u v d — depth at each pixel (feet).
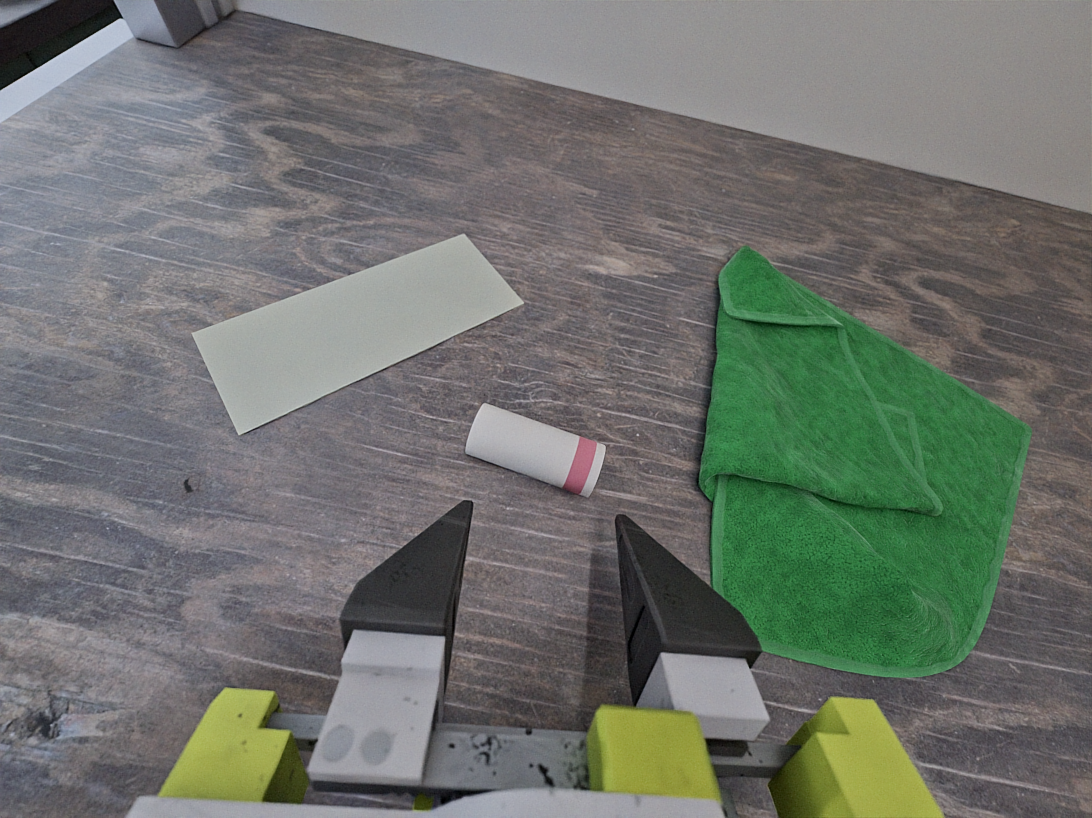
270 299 0.768
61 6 2.629
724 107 1.235
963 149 1.215
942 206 1.206
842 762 0.315
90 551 0.545
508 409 0.720
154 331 0.708
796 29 1.067
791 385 0.792
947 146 1.215
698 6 1.065
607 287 0.887
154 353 0.689
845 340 0.871
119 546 0.552
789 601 0.615
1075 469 0.808
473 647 0.547
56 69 1.028
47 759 0.449
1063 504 0.766
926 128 1.189
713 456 0.664
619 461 0.699
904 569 0.660
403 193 0.950
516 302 0.832
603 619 0.582
